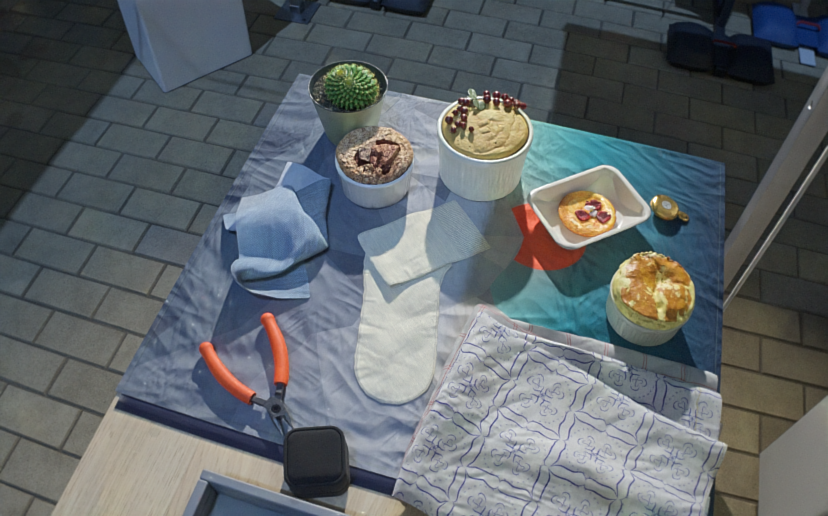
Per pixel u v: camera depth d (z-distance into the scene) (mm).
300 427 631
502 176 815
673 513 599
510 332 705
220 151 1871
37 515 1282
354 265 792
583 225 818
